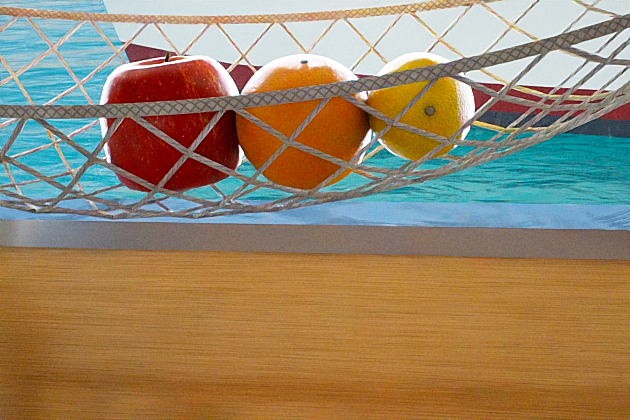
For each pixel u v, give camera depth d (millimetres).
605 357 860
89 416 961
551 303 851
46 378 954
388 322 880
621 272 832
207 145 511
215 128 513
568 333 857
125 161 515
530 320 859
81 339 934
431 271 857
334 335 892
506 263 845
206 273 891
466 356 879
